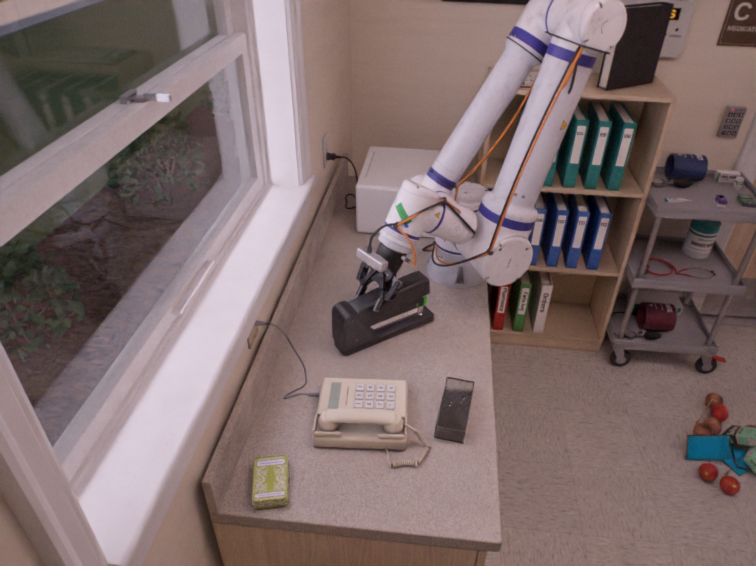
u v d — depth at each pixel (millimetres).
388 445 1277
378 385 1397
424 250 1923
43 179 779
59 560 675
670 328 2766
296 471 1241
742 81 2424
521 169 1464
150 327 1131
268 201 1686
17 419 594
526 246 1557
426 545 1149
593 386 2736
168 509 1011
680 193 2466
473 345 1589
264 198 1701
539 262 2706
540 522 2152
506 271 1581
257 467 1215
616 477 2322
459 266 1780
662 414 2603
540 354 2911
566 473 2332
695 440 2378
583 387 2729
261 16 1498
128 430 990
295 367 1501
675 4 2249
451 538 1127
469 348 1578
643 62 2252
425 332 1629
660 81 2361
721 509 2216
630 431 2518
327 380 1410
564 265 2690
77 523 715
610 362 2875
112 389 995
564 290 3079
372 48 2491
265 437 1314
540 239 2602
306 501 1183
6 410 577
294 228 1690
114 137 939
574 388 2722
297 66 1589
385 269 1426
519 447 2432
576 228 2553
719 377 2808
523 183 1476
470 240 1595
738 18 2286
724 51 2365
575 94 1376
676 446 2458
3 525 608
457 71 2512
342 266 1891
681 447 2454
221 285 1341
